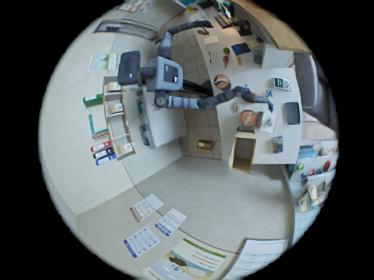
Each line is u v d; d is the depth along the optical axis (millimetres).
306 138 526
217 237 377
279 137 435
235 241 285
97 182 738
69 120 418
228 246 261
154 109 1276
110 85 790
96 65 566
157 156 1685
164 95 492
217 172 1295
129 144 1106
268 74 359
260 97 331
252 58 377
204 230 475
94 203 574
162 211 740
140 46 1110
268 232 206
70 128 444
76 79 350
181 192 1026
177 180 1296
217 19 286
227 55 482
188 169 1564
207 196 883
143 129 1389
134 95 1278
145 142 1489
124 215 609
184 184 1178
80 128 594
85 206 406
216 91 667
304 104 283
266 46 147
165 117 1451
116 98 975
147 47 1254
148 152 1531
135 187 1182
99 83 733
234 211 586
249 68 432
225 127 721
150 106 1217
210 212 659
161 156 1761
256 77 430
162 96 484
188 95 1690
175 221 608
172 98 513
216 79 508
